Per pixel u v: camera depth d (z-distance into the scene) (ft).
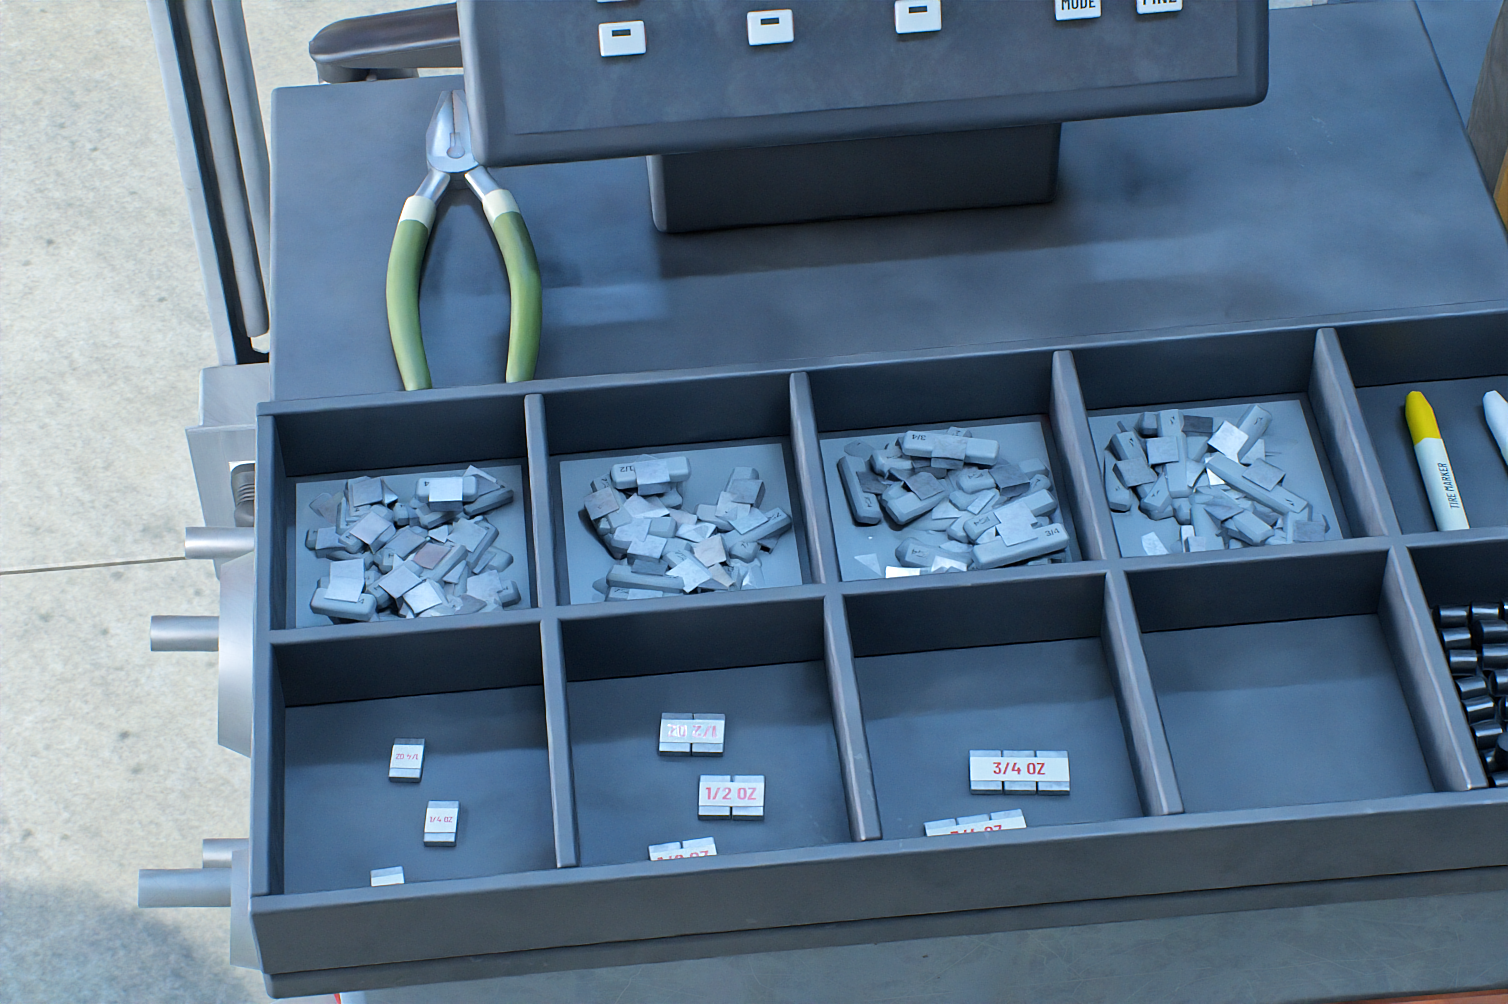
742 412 4.287
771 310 4.504
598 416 4.267
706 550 4.147
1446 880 3.806
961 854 3.686
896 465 4.238
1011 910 3.777
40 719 7.718
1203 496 4.192
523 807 3.895
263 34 9.556
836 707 3.900
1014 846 3.685
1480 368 4.356
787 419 4.304
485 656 3.979
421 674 3.992
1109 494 4.202
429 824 3.864
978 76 4.270
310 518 4.240
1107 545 4.003
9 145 9.223
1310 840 3.726
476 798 3.906
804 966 3.987
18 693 7.777
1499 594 4.070
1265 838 3.715
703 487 4.261
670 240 4.614
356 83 4.882
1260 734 3.945
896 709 3.987
